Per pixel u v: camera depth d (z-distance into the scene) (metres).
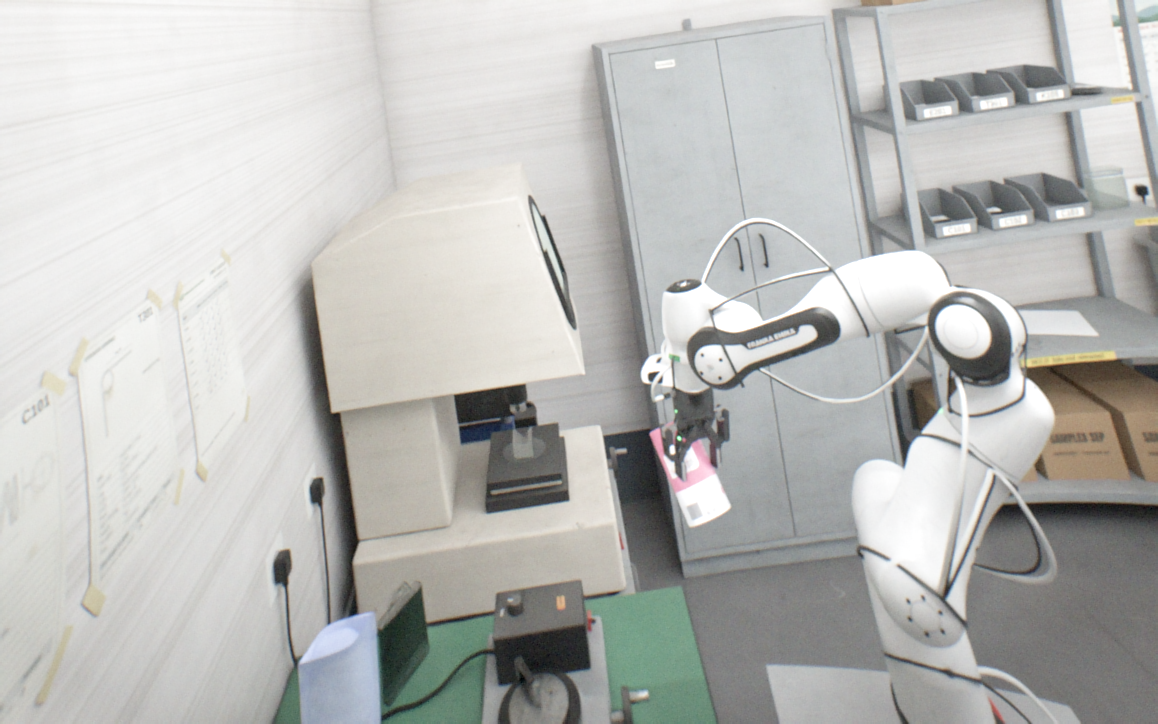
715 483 1.435
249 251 1.587
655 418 2.762
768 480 2.624
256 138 1.711
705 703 1.311
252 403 1.495
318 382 1.878
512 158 3.100
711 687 2.261
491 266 1.780
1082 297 3.079
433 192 1.969
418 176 3.097
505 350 1.777
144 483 1.108
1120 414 2.741
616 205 3.084
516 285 1.780
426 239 1.781
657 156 2.644
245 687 1.356
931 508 1.097
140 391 1.127
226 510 1.334
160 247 1.244
